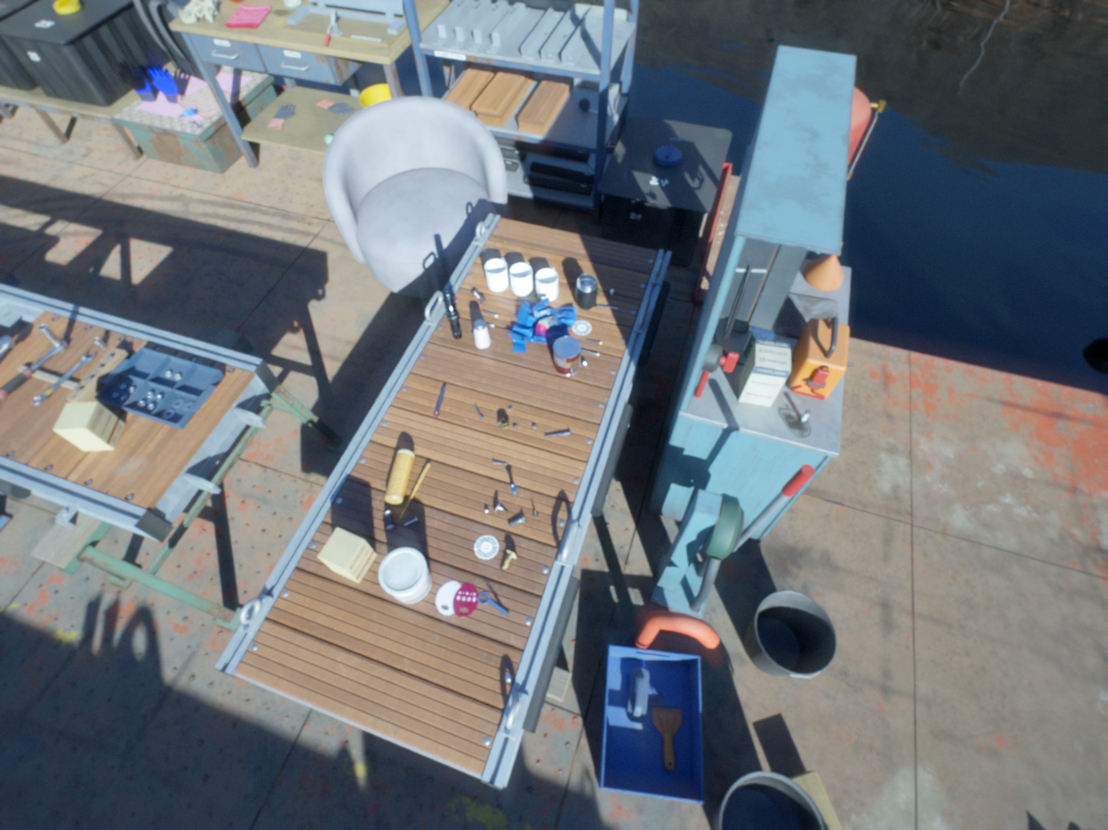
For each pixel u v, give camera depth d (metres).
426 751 1.358
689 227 2.889
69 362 1.855
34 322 1.957
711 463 1.804
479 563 1.607
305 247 3.254
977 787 1.790
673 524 2.292
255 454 2.508
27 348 1.892
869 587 2.139
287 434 2.562
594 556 2.225
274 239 3.300
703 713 1.919
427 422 1.871
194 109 3.537
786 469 1.693
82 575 2.221
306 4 3.064
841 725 1.892
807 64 1.424
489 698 1.417
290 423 2.594
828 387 1.586
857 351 2.764
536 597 1.553
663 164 2.946
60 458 1.656
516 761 1.852
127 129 3.973
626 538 2.263
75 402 1.737
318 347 2.841
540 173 3.389
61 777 1.851
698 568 2.136
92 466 1.639
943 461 2.426
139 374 1.817
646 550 2.235
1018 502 2.317
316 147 3.426
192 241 3.304
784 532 2.265
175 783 1.836
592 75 2.619
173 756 1.878
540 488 1.732
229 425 1.795
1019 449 2.451
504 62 2.706
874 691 1.946
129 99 3.622
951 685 1.951
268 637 1.507
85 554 1.704
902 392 2.626
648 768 1.828
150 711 1.953
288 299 3.029
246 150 3.581
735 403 1.635
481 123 2.788
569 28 2.819
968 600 2.106
